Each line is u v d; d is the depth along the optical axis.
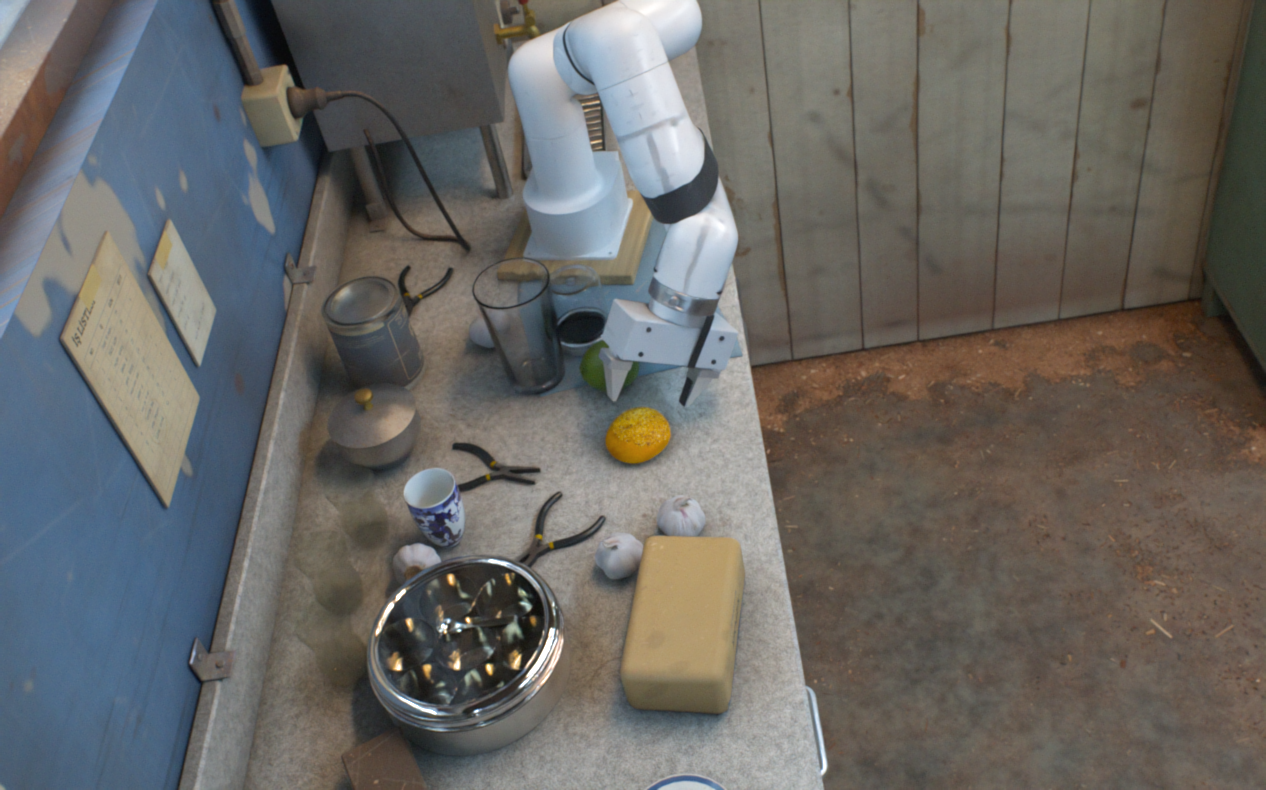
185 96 1.393
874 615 2.284
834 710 2.163
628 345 1.361
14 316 0.990
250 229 1.530
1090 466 2.445
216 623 1.265
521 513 1.422
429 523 1.355
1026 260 2.611
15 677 0.922
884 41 2.259
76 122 1.192
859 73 2.300
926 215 2.522
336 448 1.547
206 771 1.154
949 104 2.353
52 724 0.960
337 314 1.542
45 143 1.173
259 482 1.395
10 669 0.917
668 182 1.313
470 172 1.932
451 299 1.718
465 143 1.993
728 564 1.243
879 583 2.331
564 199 1.664
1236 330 2.635
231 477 1.362
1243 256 2.427
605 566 1.314
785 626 1.259
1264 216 2.313
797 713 1.189
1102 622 2.201
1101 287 2.670
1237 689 2.076
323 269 1.722
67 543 1.017
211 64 1.485
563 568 1.357
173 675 1.164
